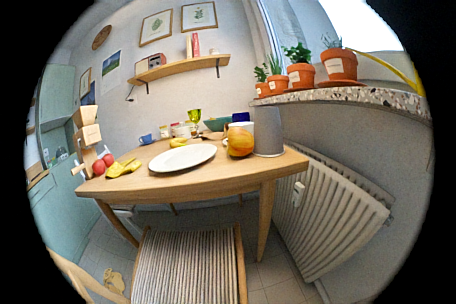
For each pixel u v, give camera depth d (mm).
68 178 419
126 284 244
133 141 807
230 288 191
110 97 621
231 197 1121
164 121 804
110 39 343
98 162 263
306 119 442
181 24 497
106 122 687
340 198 202
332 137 318
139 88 671
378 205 88
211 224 905
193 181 211
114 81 576
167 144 580
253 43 668
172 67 567
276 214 629
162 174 251
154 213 1028
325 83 171
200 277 231
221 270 255
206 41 624
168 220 948
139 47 520
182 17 462
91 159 265
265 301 275
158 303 104
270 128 252
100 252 376
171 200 293
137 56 554
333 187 224
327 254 200
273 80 420
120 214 483
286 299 251
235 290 183
